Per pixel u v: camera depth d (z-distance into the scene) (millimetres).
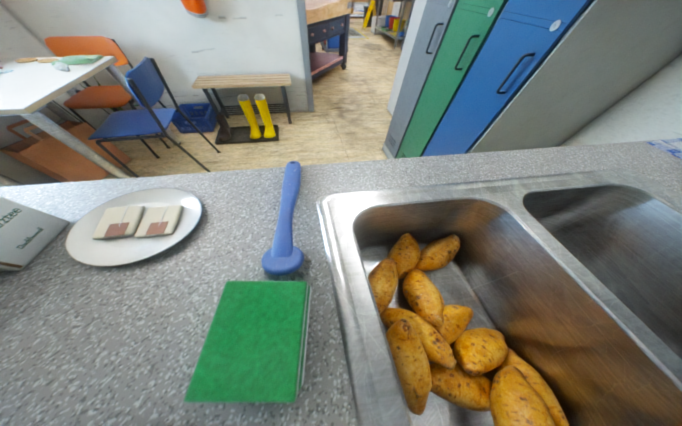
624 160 376
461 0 805
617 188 336
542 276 260
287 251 209
